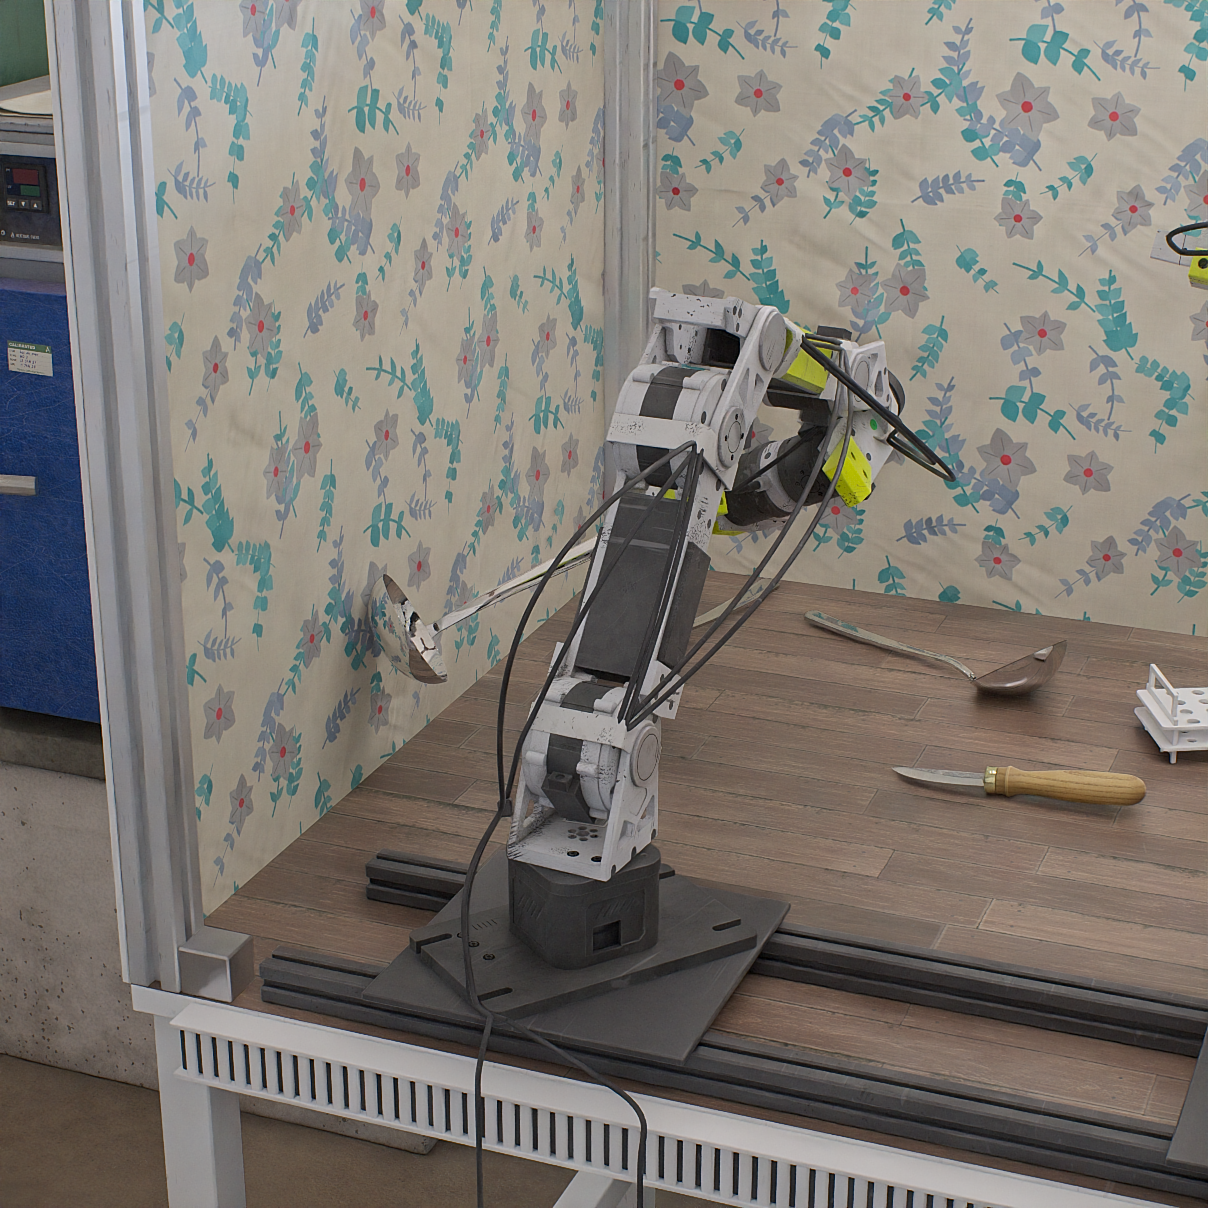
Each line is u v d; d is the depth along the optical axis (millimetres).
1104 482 2302
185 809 1667
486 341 2135
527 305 2210
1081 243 2234
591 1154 1569
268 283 1757
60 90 1481
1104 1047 1626
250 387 1753
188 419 1678
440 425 2068
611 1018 1592
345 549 1931
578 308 2328
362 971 1663
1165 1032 1619
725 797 1988
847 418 1742
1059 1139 1483
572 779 1606
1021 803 1976
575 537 1531
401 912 1804
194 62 1622
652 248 2381
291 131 1759
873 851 1897
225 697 1780
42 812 3095
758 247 2351
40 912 3156
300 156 1776
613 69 2303
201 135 1644
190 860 1682
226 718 1786
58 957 3171
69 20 1462
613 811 1605
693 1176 1544
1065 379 2283
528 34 2131
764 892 1833
